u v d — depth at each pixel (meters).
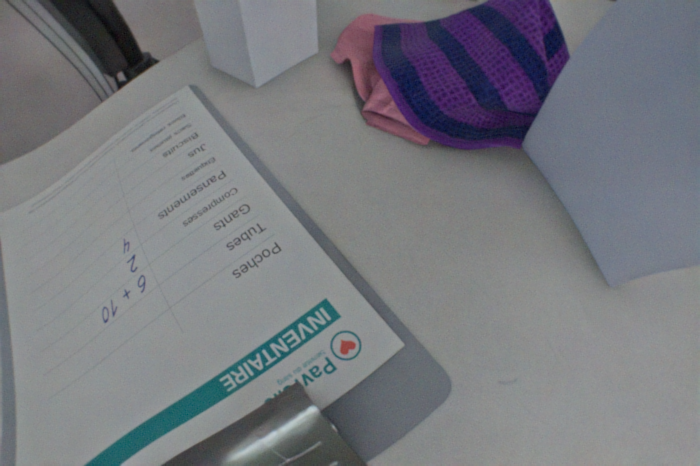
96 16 0.289
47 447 0.123
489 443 0.131
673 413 0.133
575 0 0.404
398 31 0.256
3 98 0.819
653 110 0.113
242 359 0.151
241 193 0.194
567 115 0.158
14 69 0.798
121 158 0.212
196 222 0.185
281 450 0.118
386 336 0.157
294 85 0.246
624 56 0.114
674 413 0.133
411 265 0.178
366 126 0.224
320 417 0.127
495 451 0.128
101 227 0.184
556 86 0.155
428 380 0.147
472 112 0.213
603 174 0.148
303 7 0.211
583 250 0.180
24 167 0.221
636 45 0.110
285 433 0.123
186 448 0.126
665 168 0.116
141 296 0.164
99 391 0.135
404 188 0.200
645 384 0.139
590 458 0.123
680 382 0.140
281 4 0.192
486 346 0.156
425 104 0.203
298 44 0.243
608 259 0.163
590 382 0.140
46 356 0.143
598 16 0.373
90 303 0.160
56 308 0.156
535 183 0.204
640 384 0.139
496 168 0.209
